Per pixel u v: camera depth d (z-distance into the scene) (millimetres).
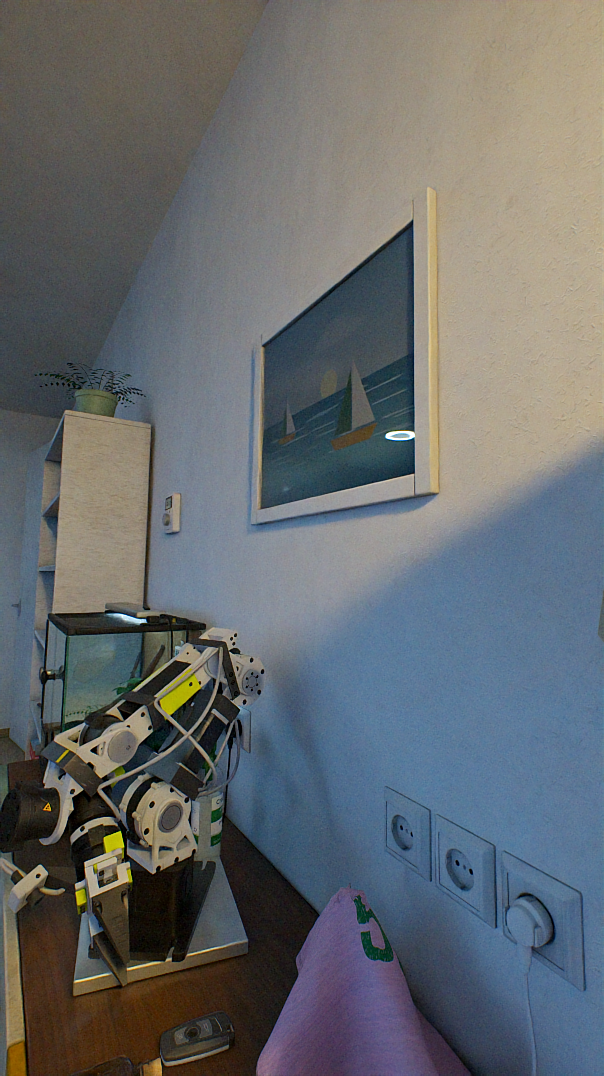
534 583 498
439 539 609
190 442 1444
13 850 600
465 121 615
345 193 833
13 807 605
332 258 855
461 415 591
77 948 686
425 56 685
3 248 2061
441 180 644
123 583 1690
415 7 709
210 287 1379
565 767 460
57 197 1776
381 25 776
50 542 2281
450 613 587
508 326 543
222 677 807
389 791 648
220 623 1172
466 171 608
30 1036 555
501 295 553
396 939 628
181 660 825
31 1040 550
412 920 608
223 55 1282
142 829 699
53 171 1661
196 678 778
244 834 1001
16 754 3595
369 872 679
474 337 582
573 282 483
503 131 565
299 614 874
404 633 650
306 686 841
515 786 502
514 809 501
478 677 548
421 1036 456
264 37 1166
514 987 490
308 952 516
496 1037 503
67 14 1193
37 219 1888
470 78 612
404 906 620
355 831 709
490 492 550
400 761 642
